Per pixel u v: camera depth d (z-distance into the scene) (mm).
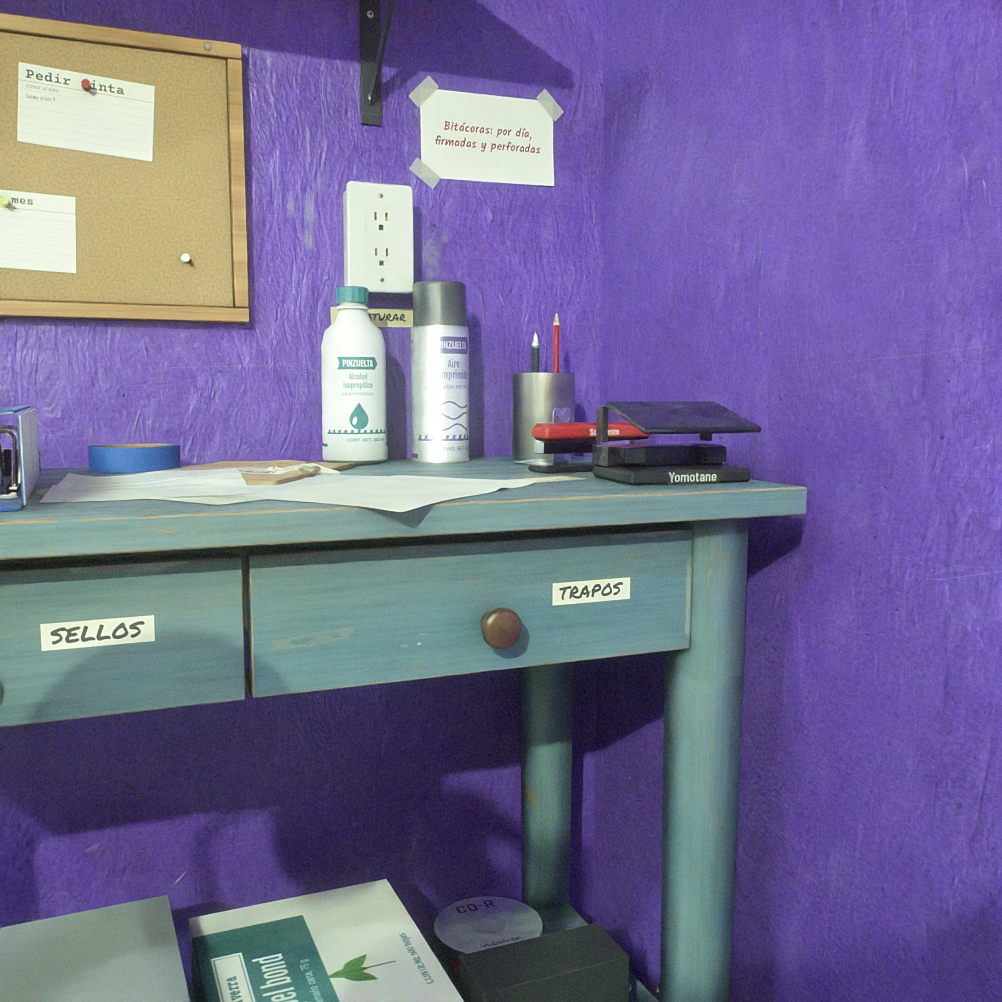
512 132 1178
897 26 775
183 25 1031
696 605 835
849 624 855
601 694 1295
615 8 1183
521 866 1231
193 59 1025
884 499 810
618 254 1202
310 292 1111
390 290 1105
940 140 741
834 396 860
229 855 1148
